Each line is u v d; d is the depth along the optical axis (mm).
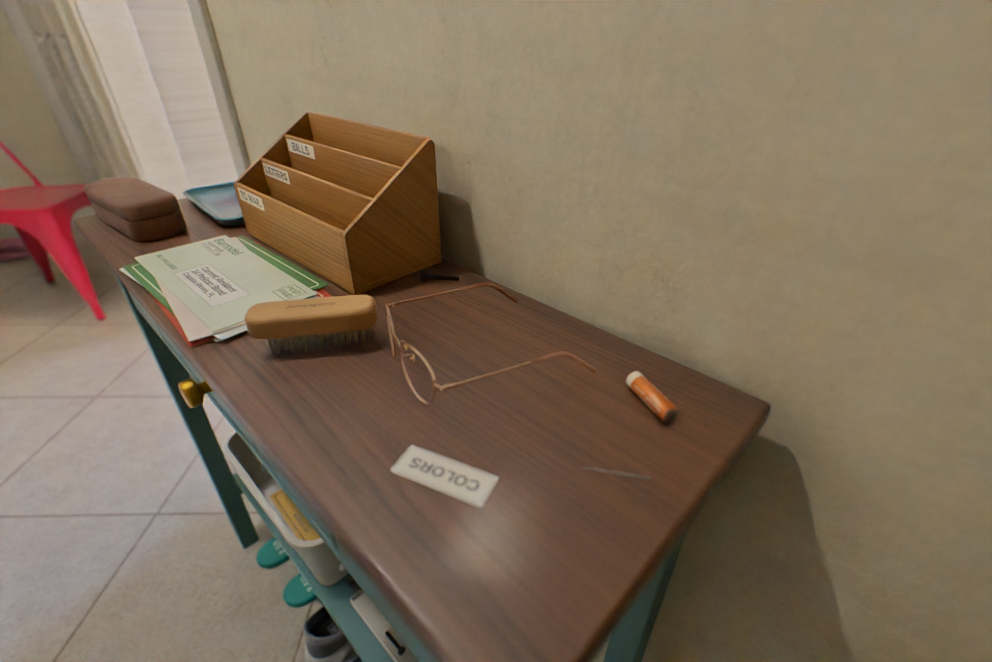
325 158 608
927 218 286
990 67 248
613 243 445
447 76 510
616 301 468
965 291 287
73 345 1823
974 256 279
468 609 243
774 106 317
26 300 2113
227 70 886
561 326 473
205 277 538
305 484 309
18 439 1414
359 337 454
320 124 659
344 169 587
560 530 281
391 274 549
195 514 1200
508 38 440
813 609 447
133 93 1600
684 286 411
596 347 442
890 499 362
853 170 302
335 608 812
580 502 298
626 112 388
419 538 276
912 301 306
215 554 1110
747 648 525
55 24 1931
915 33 262
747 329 387
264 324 405
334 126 637
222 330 449
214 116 1878
